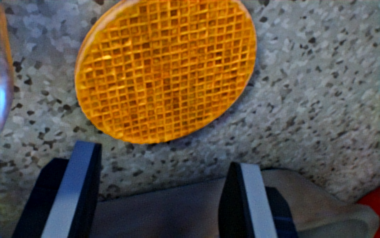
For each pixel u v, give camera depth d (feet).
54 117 0.569
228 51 0.556
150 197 0.708
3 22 0.207
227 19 0.521
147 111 0.580
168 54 0.527
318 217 0.635
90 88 0.529
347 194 0.970
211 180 0.763
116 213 0.671
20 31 0.475
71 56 0.515
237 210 0.313
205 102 0.603
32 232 0.274
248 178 0.329
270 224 0.288
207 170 0.750
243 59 0.571
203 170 0.747
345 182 0.930
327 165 0.860
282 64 0.632
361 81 0.714
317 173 0.869
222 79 0.582
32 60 0.503
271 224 0.289
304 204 0.688
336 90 0.710
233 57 0.565
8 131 0.562
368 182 0.962
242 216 0.297
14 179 0.624
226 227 0.341
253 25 0.541
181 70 0.553
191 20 0.507
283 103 0.691
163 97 0.572
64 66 0.522
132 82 0.541
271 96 0.671
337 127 0.782
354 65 0.682
